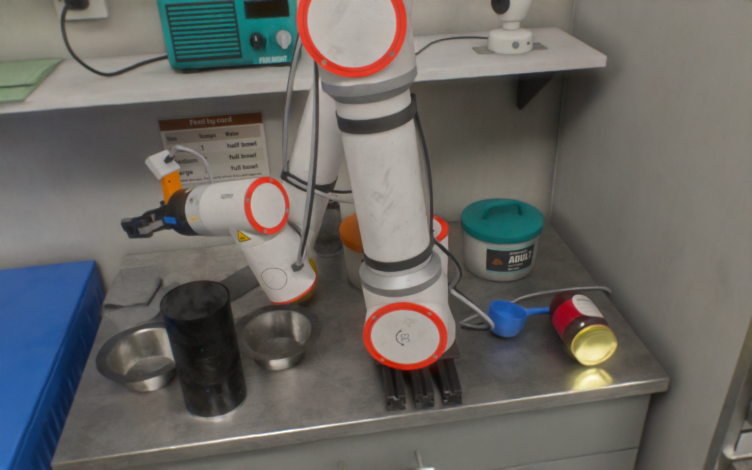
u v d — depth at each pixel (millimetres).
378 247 847
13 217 1387
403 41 692
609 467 1199
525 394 1058
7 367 1137
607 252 1306
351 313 1259
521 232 1278
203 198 927
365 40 695
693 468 1080
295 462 1062
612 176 1251
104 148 1344
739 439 995
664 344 1129
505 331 1155
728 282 938
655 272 1133
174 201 975
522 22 1350
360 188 812
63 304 1295
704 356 1016
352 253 1285
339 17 685
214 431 1009
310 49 704
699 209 988
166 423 1026
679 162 1027
